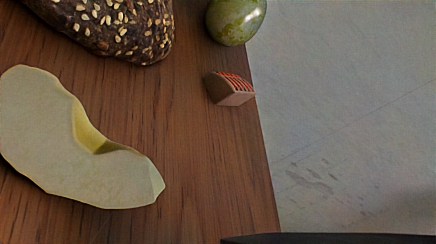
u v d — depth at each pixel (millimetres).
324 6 545
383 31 581
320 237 75
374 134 741
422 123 730
